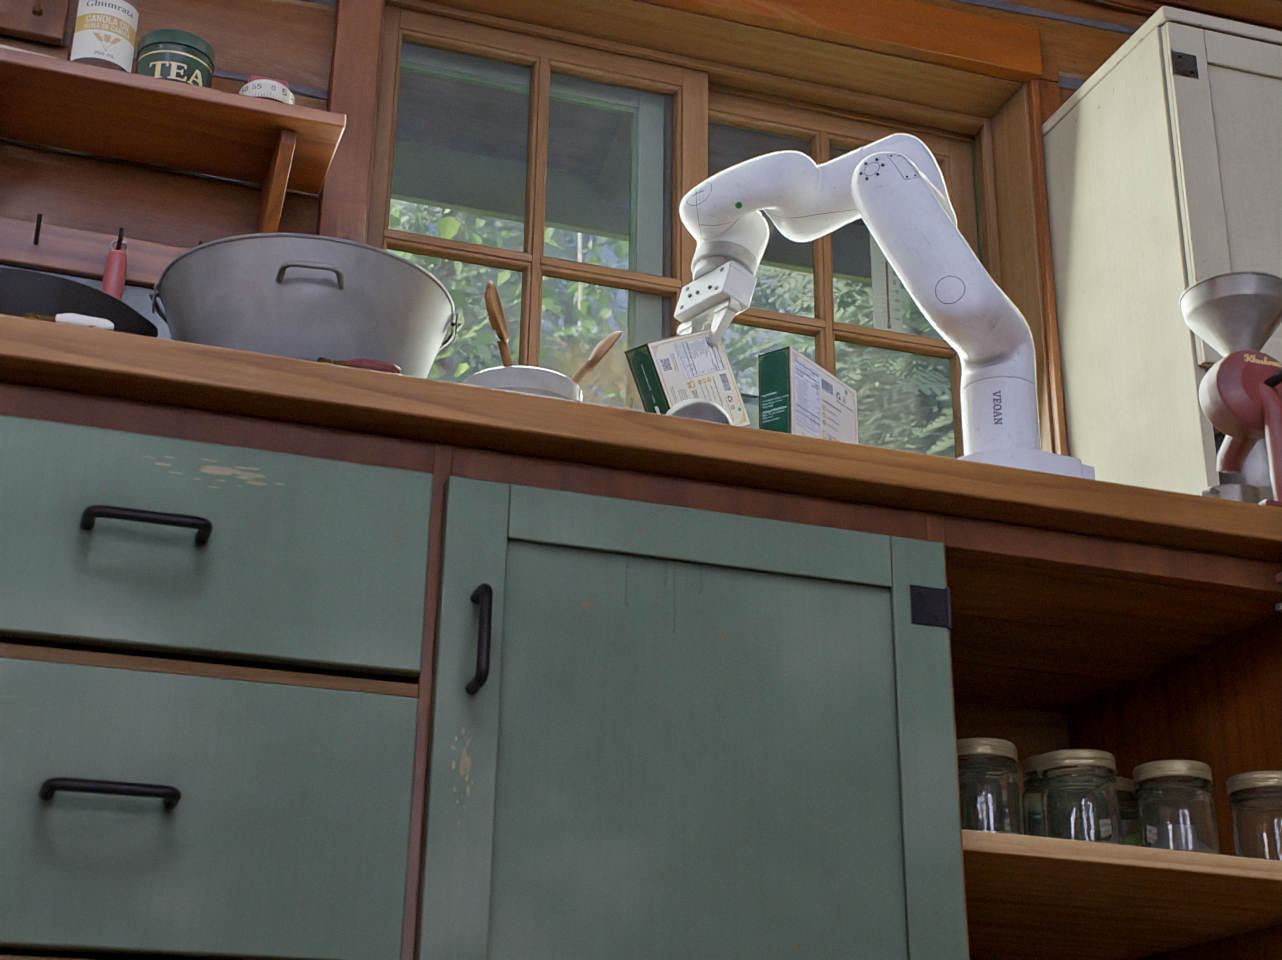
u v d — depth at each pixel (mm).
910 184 2151
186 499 1631
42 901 1474
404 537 1680
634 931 1617
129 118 2336
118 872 1499
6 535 1572
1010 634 2238
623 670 1705
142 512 1574
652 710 1699
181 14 2543
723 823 1679
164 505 1623
